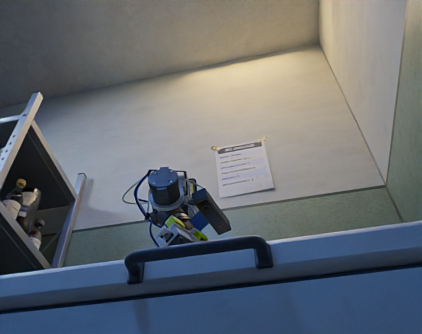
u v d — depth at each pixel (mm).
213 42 2295
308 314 550
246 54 2340
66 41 2302
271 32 2252
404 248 577
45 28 2253
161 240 764
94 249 1587
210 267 627
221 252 600
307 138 1757
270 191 1593
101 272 667
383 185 1489
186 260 646
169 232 757
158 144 1964
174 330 577
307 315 549
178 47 2318
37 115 2429
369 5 1349
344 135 1719
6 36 2286
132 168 1881
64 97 2510
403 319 517
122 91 2400
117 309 622
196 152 1858
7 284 694
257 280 610
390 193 1450
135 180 1818
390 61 1243
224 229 876
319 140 1732
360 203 1457
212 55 2347
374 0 1294
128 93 2368
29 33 2273
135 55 2353
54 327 624
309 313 551
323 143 1714
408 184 1259
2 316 660
